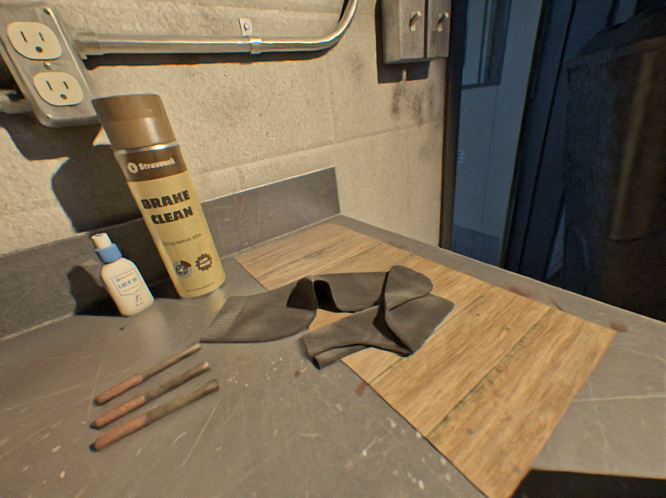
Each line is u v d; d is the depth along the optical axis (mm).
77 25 327
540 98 1353
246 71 439
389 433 204
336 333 285
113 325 357
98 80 349
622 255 832
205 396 249
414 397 225
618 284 875
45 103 299
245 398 243
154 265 428
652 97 647
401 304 310
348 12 486
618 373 225
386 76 595
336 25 501
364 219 681
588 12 1147
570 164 1075
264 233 520
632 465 174
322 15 483
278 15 443
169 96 393
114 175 383
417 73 642
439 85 695
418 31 552
